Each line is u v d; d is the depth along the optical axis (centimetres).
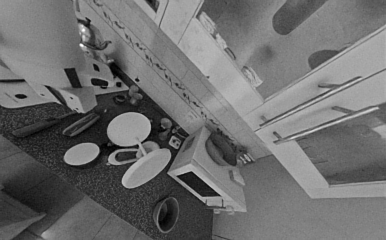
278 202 44.0
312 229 32.1
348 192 26.1
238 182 49.7
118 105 56.2
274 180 51.6
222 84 23.3
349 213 29.1
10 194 54.0
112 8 50.3
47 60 11.5
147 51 56.5
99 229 68.5
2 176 55.3
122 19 51.6
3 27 8.1
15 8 7.6
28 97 32.1
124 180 23.8
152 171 32.2
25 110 30.3
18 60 10.5
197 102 63.0
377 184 22.3
